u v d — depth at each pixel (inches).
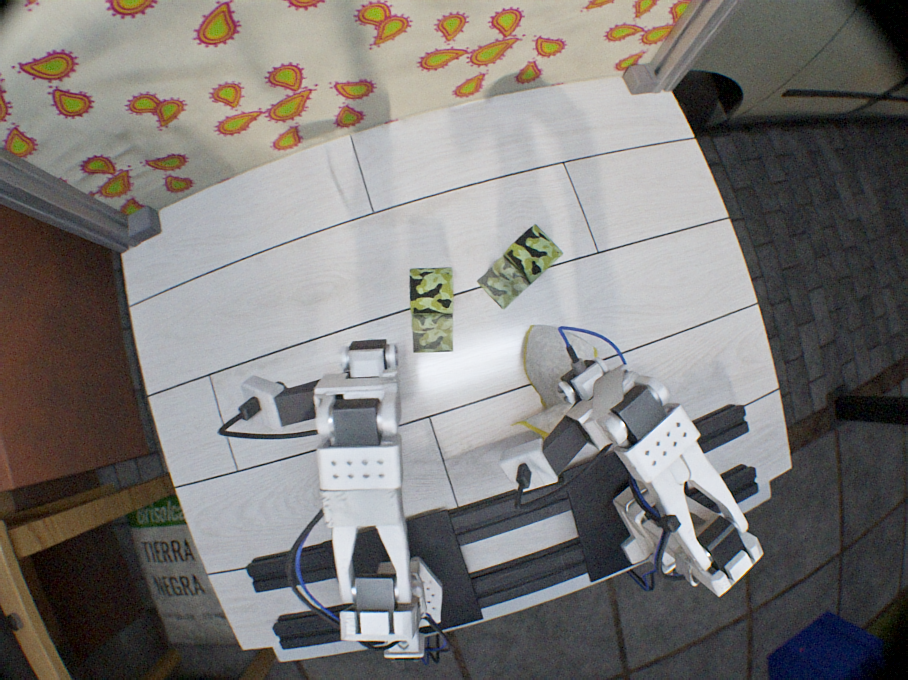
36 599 32.48
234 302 24.31
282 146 23.47
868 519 50.39
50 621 32.97
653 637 50.00
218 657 49.92
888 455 50.88
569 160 24.66
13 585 17.85
